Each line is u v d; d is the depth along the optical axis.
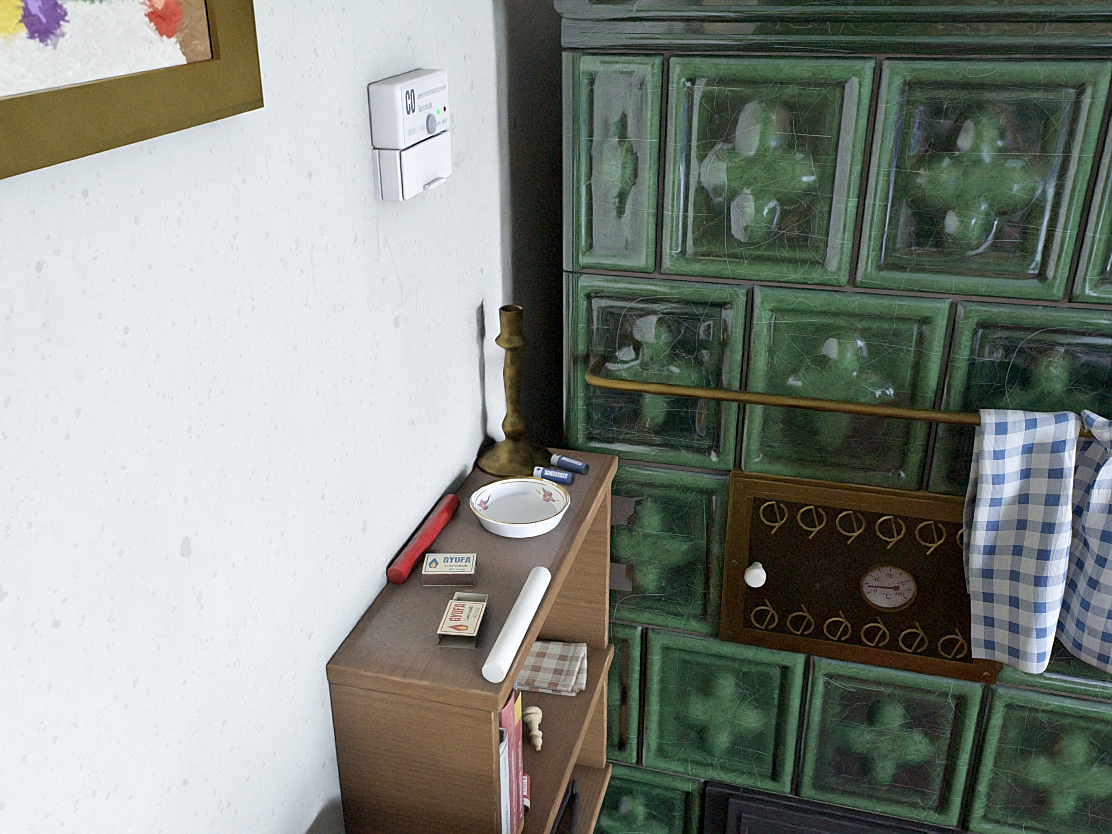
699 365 1.271
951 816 1.432
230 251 0.731
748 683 1.441
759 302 1.213
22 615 0.576
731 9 1.087
